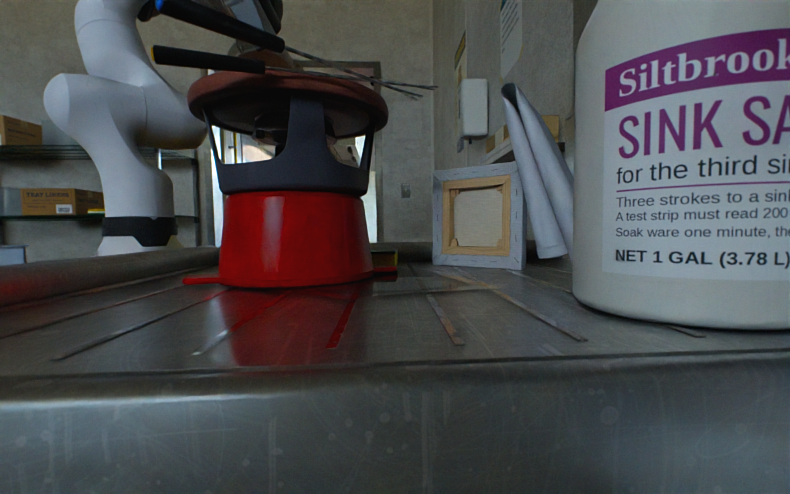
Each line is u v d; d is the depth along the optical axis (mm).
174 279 496
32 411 150
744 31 206
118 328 247
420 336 220
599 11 265
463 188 609
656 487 169
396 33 2952
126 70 758
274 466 158
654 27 227
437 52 2726
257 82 358
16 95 2799
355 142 5141
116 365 179
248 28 277
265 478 158
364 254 452
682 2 218
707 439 170
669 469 169
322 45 2921
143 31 2831
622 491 168
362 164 512
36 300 332
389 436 160
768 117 205
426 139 3014
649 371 170
